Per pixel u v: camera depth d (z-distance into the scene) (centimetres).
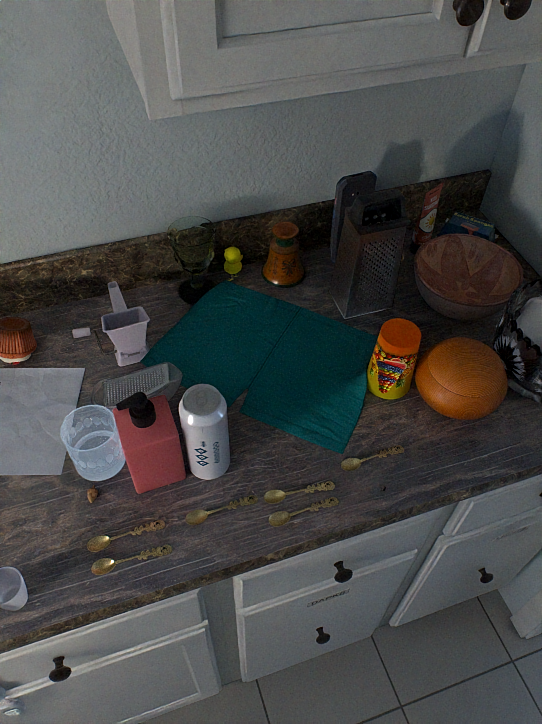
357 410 99.5
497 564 136.8
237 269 116.8
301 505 88.8
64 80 88.0
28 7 79.7
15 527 85.8
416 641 162.6
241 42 60.3
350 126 110.3
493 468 93.4
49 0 79.9
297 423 97.8
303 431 96.9
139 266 116.1
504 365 100.2
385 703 152.9
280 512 87.3
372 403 101.0
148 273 118.1
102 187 103.0
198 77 61.3
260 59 62.0
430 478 92.1
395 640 162.7
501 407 101.0
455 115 116.3
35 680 91.4
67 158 97.0
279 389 102.2
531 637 163.8
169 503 88.6
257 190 114.2
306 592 105.1
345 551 94.2
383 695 154.1
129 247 111.9
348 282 108.0
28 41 82.7
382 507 88.8
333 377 104.1
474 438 96.9
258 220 117.3
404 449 95.3
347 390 102.3
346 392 102.0
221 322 112.0
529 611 155.9
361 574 107.4
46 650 83.5
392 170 121.5
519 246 127.2
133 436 80.8
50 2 80.1
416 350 94.4
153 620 88.8
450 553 116.0
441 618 166.6
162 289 117.8
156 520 86.9
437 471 92.9
